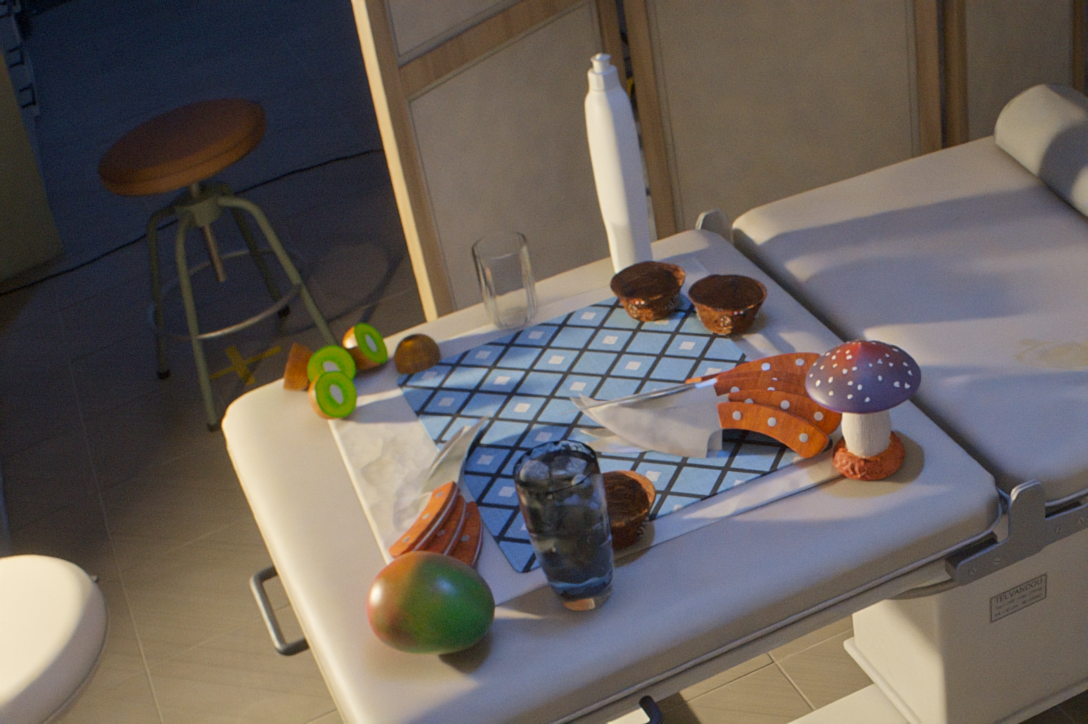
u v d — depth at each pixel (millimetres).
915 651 2071
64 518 2739
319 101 4091
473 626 1350
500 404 1668
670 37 2112
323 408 1639
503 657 1388
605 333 1761
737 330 1741
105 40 4800
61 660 1682
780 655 2393
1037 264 1847
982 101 2312
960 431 1637
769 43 2133
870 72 2178
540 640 1402
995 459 1597
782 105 2204
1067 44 2499
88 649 1716
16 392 3090
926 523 1519
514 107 1973
